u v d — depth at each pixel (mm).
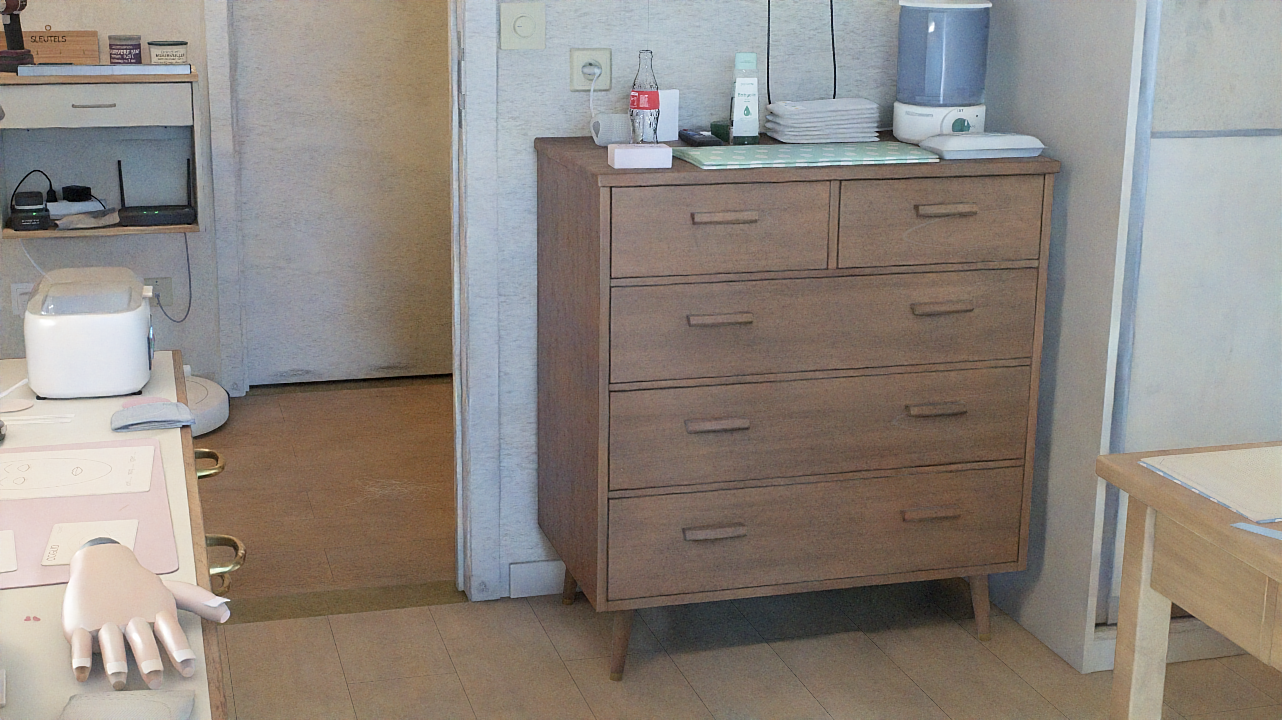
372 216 4850
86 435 1852
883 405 3027
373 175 4823
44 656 1308
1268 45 2922
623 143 3086
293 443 4387
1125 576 1903
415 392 4862
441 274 4944
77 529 1564
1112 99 2905
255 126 4704
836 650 3200
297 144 4746
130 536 1549
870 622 3328
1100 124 2946
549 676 3075
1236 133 2942
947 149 2978
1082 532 3079
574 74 3207
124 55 4404
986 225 2998
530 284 3290
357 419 4599
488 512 3365
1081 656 3106
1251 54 2918
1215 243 2987
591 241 2864
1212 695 3036
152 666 1249
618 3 3206
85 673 1258
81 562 1398
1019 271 3037
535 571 3422
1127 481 1842
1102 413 2991
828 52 3341
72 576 1384
